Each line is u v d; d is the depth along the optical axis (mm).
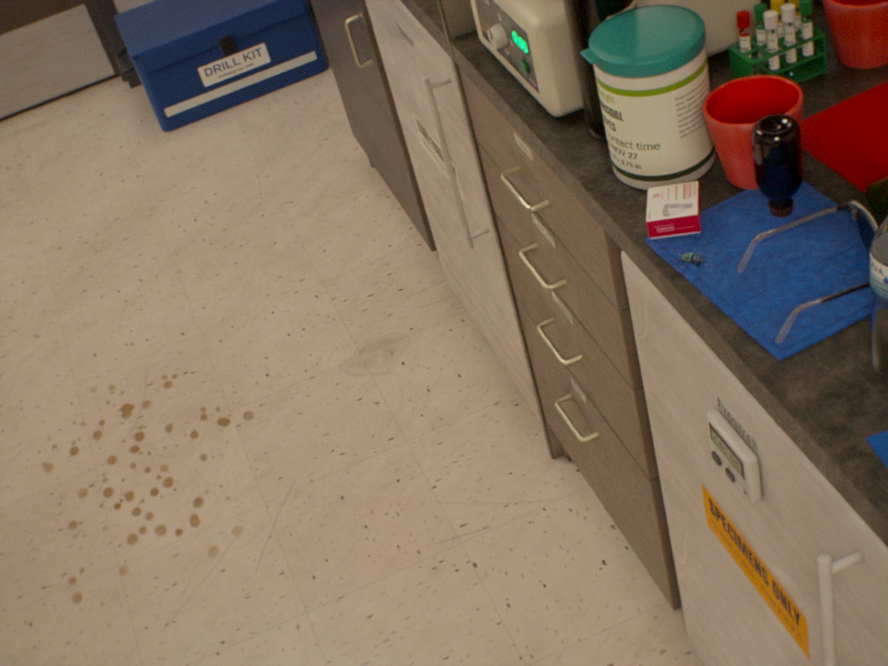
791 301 1372
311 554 2503
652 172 1552
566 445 2384
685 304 1425
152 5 3891
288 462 2704
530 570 2358
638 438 1869
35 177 3823
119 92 4104
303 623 2384
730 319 1379
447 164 2187
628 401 1839
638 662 2168
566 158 1665
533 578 2344
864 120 1579
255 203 3458
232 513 2631
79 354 3138
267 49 3802
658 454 1821
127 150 3820
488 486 2531
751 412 1393
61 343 3188
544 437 2595
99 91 4140
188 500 2686
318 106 3762
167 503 2694
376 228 3251
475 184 2245
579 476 2498
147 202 3582
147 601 2507
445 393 2753
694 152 1542
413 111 2510
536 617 2280
